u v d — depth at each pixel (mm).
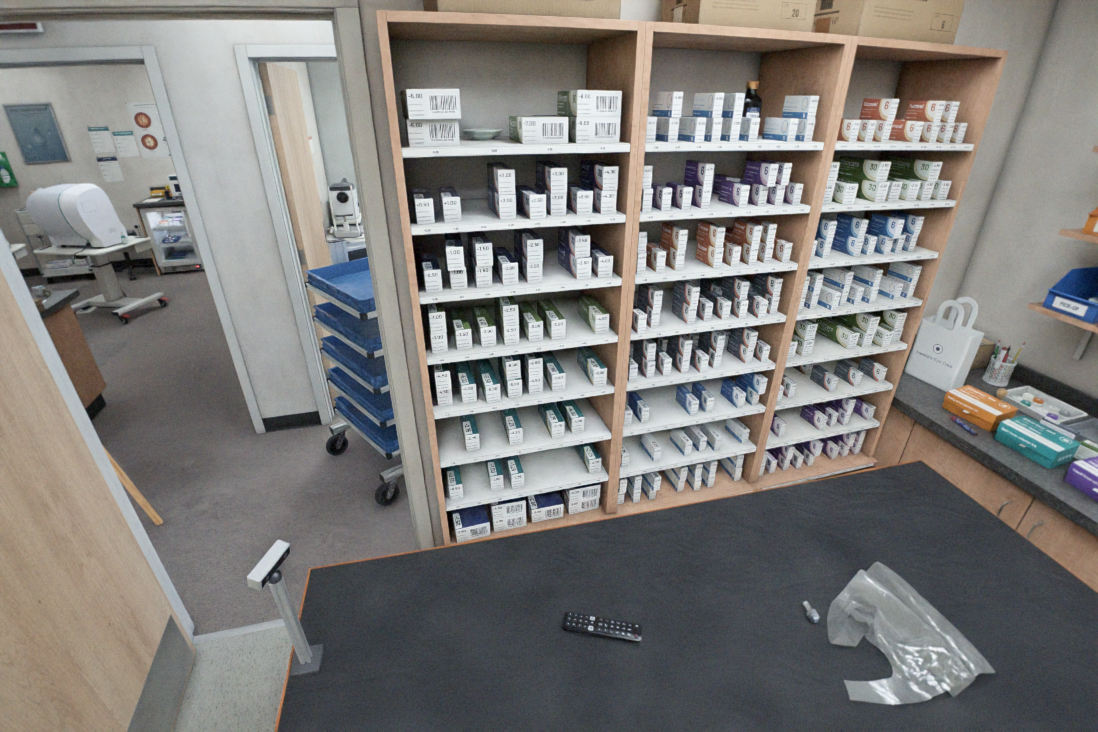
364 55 1195
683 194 1268
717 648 1089
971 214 1966
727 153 1565
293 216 2780
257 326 2868
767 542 1355
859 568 1275
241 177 2523
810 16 1169
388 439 2606
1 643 1029
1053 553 1400
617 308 1352
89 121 5550
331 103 4911
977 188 1915
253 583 875
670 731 941
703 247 1418
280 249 2711
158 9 1059
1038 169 1789
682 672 1042
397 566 1282
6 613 1056
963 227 1985
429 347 1305
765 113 1476
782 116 1356
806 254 1421
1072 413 1706
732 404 1668
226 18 1133
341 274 2625
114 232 4522
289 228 2733
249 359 2937
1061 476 1427
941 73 1474
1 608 1045
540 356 1377
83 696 1245
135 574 1563
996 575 1246
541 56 1306
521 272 1318
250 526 2454
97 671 1314
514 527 1610
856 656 1067
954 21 1292
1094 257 1662
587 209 1217
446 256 1280
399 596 1203
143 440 3066
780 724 948
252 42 2293
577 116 1121
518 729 944
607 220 1217
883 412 1840
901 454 1866
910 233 1548
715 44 1271
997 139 1838
